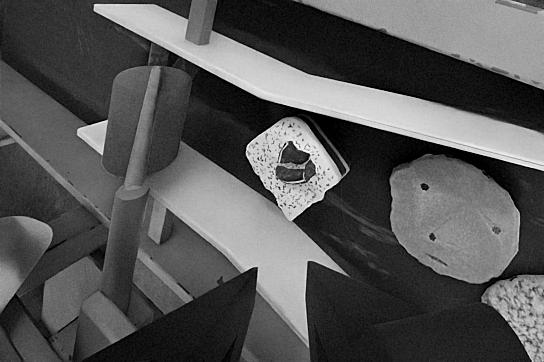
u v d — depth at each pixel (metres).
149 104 0.221
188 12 0.363
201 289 0.294
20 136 0.408
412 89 0.263
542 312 0.218
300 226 0.316
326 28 0.293
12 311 0.160
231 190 0.318
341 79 0.289
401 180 0.253
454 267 0.235
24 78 0.526
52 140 0.416
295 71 0.291
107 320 0.122
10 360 0.099
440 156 0.240
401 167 0.254
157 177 0.309
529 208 0.233
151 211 0.356
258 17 0.324
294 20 0.306
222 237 0.267
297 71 0.292
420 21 0.199
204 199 0.299
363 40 0.279
